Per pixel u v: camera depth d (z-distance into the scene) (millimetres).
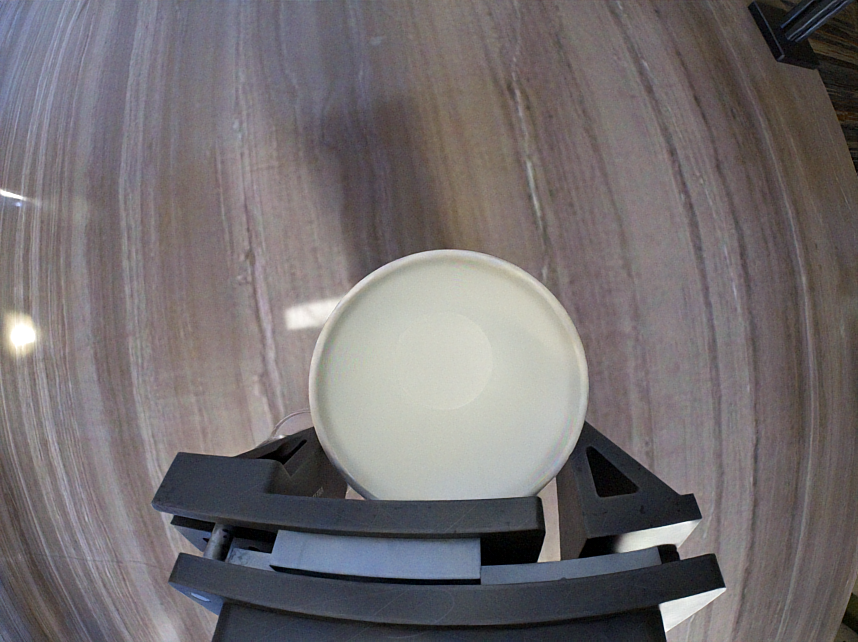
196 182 210
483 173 206
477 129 205
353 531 67
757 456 203
